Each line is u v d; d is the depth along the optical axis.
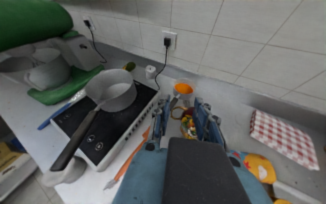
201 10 0.361
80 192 0.286
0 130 0.991
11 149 0.780
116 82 0.494
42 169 0.320
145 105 0.423
